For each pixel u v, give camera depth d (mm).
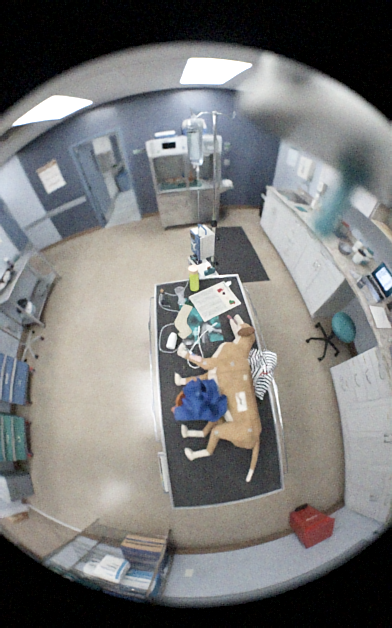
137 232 3012
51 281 2355
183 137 1452
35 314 2050
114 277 2475
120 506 1076
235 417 681
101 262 2684
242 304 1112
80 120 1056
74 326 2121
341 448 1180
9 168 1100
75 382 1758
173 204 2463
